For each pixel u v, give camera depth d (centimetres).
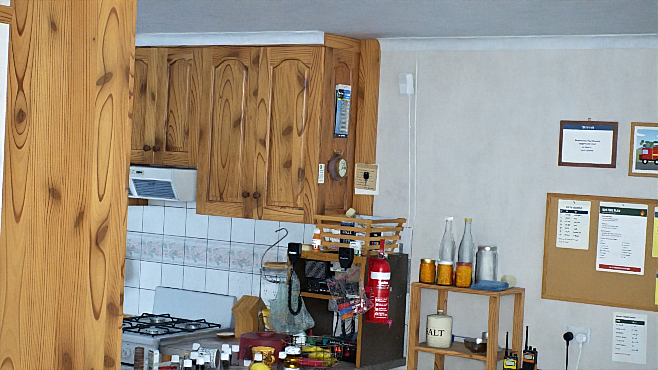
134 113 624.4
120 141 369.2
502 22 487.9
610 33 508.8
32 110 339.0
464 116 555.9
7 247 334.2
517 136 541.2
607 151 516.2
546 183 533.3
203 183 598.7
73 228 354.7
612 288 515.4
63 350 354.1
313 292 555.7
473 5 439.5
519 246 540.3
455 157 558.3
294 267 561.9
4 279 333.9
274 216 574.6
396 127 575.9
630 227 511.0
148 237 661.7
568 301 525.8
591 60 522.2
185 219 647.2
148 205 661.9
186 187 595.6
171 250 652.5
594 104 521.3
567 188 527.9
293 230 608.0
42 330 346.8
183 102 606.2
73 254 355.3
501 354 522.5
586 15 452.6
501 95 545.7
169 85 612.9
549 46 532.0
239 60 587.6
